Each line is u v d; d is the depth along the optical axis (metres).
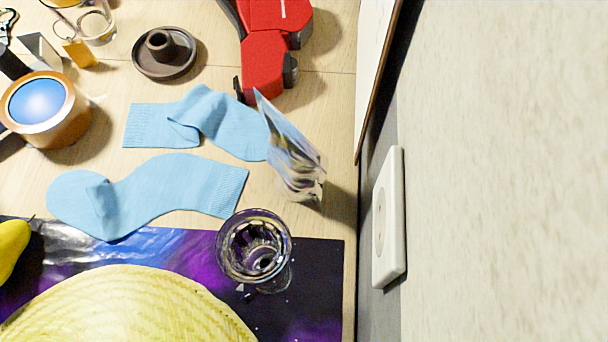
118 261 0.490
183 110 0.565
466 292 0.139
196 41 0.632
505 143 0.117
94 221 0.507
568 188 0.086
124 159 0.547
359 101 0.443
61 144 0.544
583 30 0.084
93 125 0.569
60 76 0.541
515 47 0.115
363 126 0.391
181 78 0.603
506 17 0.122
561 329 0.085
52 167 0.543
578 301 0.080
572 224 0.084
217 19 0.650
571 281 0.083
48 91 0.528
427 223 0.195
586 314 0.077
